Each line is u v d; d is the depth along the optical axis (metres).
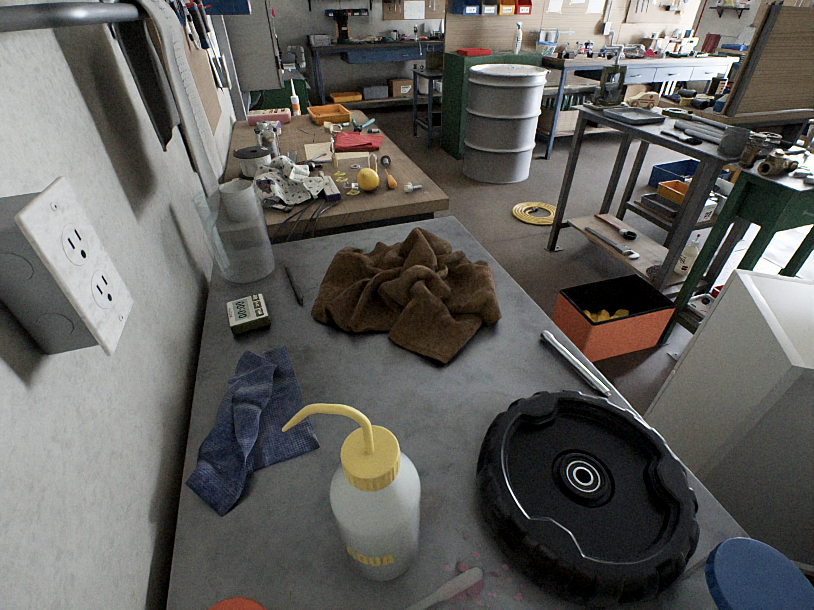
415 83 4.254
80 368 0.318
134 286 0.451
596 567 0.306
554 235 2.404
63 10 0.262
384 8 5.147
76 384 0.308
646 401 1.547
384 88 5.331
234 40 1.811
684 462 1.008
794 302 0.839
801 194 1.191
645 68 3.638
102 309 0.277
